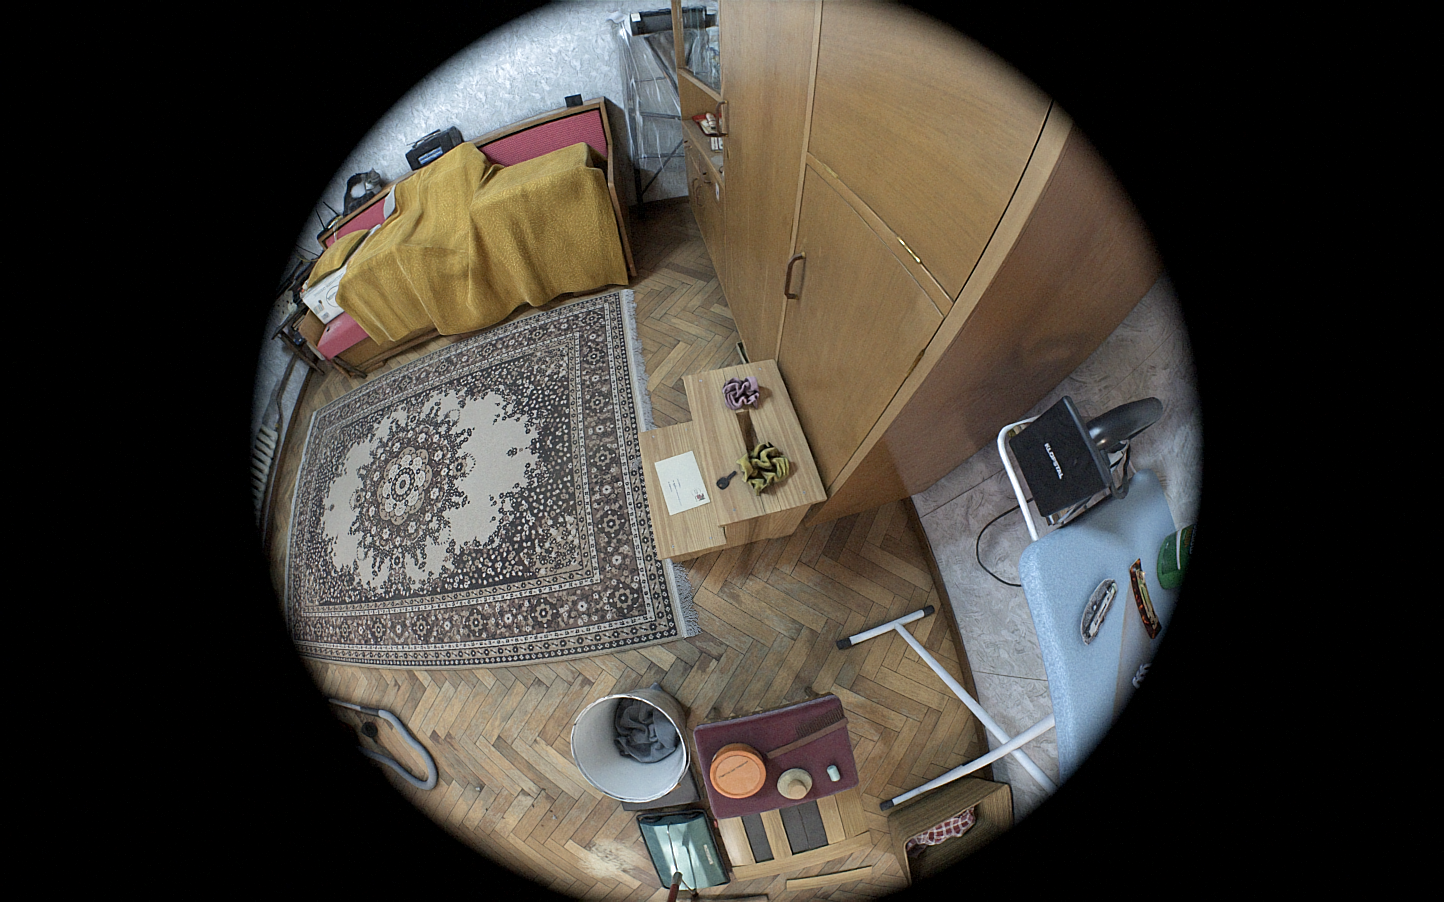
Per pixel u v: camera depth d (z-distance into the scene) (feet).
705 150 3.574
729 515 2.278
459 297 4.437
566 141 4.418
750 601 3.357
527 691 2.920
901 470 2.216
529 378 4.619
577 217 4.115
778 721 2.153
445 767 2.371
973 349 1.019
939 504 3.103
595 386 4.510
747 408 2.636
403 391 4.667
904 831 1.840
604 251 4.688
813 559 3.523
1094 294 0.831
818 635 3.187
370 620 3.062
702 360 4.679
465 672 2.951
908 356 1.191
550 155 4.006
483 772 2.429
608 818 2.332
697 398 2.678
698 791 2.457
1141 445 1.086
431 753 2.424
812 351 2.106
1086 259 0.667
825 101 1.076
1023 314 0.884
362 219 3.817
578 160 3.707
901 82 0.678
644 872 2.016
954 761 2.454
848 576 3.431
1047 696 1.715
